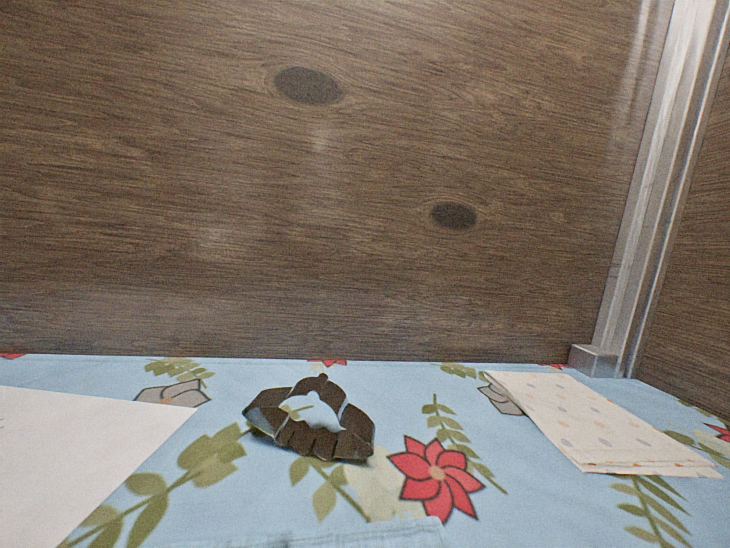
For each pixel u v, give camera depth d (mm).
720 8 270
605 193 329
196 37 229
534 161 305
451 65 271
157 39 224
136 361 255
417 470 164
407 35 258
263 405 167
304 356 295
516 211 311
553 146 306
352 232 282
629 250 332
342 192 273
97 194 236
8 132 217
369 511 136
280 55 242
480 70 277
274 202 263
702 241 288
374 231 286
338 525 128
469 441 195
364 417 179
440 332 321
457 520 136
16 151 220
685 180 299
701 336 283
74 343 252
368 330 304
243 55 237
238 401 212
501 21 272
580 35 289
